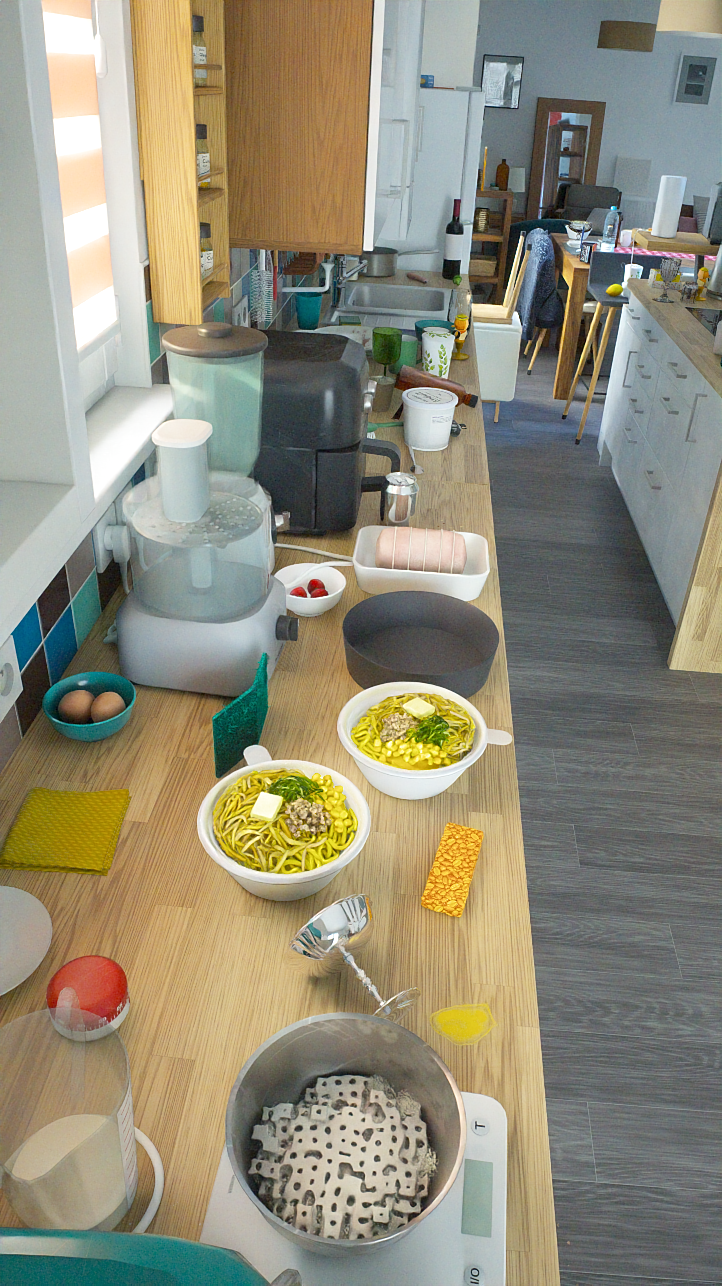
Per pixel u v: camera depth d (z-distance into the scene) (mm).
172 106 1309
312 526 1591
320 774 983
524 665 2919
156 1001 807
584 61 8723
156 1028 784
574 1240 1458
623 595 3347
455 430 2086
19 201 298
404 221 2571
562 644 3038
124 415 1387
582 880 2146
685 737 2636
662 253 5565
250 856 877
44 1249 317
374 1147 646
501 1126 705
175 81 1290
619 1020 1824
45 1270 310
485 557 1468
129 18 1248
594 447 4682
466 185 3687
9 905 873
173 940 865
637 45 7090
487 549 1488
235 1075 751
